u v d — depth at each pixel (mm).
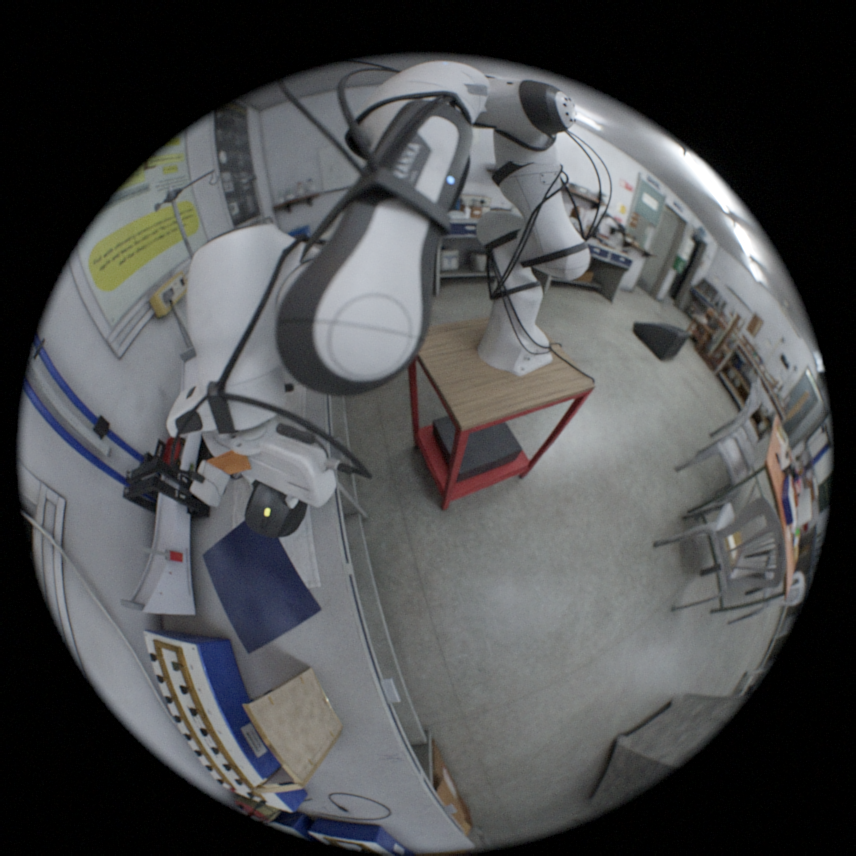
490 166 1202
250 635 284
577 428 1354
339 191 1267
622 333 1961
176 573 260
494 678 762
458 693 733
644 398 1509
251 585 328
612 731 447
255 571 341
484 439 1022
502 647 834
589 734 486
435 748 529
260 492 288
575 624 852
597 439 1319
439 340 676
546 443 909
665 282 2453
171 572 249
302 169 926
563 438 1320
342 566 358
